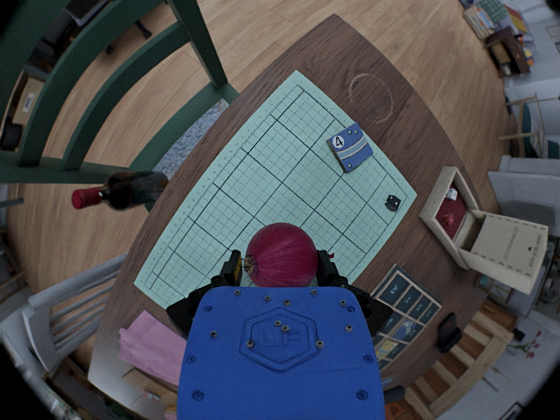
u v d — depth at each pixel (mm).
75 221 803
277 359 69
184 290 221
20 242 631
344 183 237
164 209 213
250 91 216
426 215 247
